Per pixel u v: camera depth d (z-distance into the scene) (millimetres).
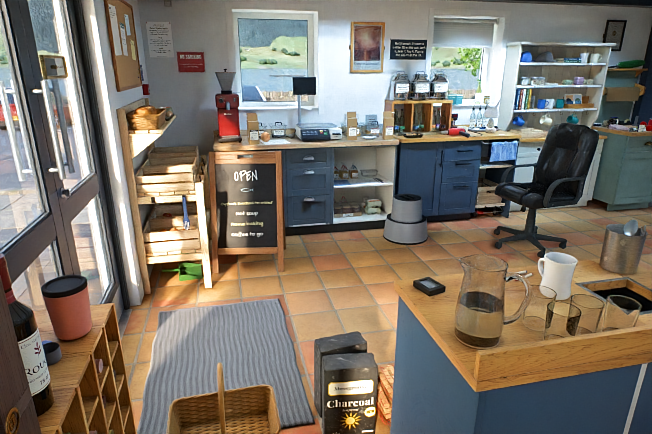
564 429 1096
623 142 4792
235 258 3793
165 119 3359
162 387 2255
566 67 4969
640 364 1084
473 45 4786
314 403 2153
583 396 1073
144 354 2527
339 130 4124
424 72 4504
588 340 1016
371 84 4548
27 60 1754
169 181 3021
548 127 5160
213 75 4181
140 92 3666
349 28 4326
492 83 4933
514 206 5024
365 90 4554
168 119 3360
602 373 1063
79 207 2241
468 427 1049
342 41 4349
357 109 4598
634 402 1125
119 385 1185
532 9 4685
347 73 4458
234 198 3465
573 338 1013
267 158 3443
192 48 4068
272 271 3553
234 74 3933
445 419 1166
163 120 3184
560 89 5039
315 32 4375
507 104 4804
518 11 4657
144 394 2205
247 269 3587
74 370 911
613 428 1139
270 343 2619
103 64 2552
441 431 1195
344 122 4610
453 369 1102
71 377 891
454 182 4533
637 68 5201
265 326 2790
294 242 4140
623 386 1095
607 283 1438
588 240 4205
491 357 964
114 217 2785
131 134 2843
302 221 4252
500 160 4509
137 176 2971
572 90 5078
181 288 3277
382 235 4317
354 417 1927
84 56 2461
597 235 4332
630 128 4733
